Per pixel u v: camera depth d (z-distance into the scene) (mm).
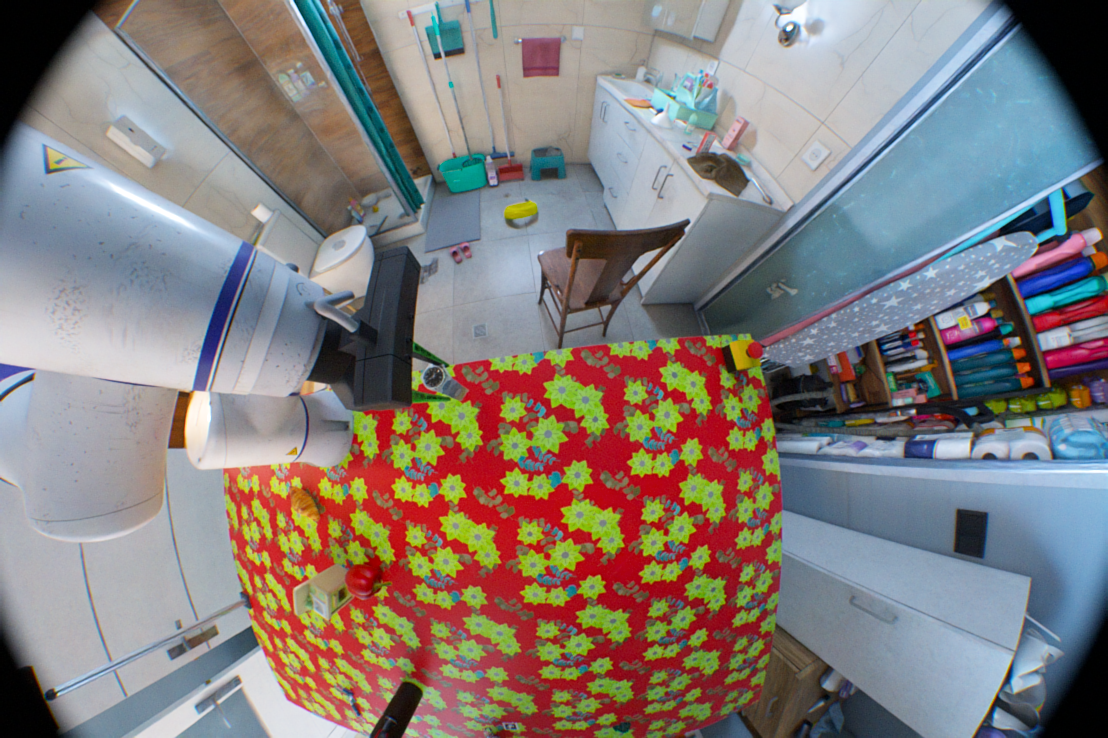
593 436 424
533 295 1402
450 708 281
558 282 903
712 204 600
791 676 269
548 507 399
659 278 1106
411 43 500
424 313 1384
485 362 450
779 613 474
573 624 348
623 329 1360
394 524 386
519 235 1508
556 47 668
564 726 273
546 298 1398
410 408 432
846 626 227
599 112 1090
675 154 614
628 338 1349
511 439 422
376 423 425
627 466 413
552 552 381
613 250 510
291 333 85
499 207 1579
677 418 430
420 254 1488
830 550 418
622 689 302
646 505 398
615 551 381
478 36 565
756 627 321
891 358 573
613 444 421
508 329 1357
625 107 746
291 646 279
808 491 664
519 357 452
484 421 428
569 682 311
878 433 509
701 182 563
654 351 456
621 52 709
